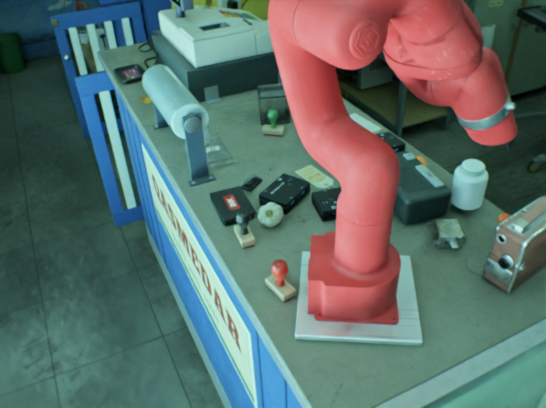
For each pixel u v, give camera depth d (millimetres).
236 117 1371
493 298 826
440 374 716
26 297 2121
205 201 1070
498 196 2577
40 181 2833
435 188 967
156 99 1138
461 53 605
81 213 2581
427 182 983
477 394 806
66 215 2571
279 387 932
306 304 817
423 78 668
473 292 839
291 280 877
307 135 731
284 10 584
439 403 698
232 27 1408
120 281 2182
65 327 1986
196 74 1403
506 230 785
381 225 705
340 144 683
